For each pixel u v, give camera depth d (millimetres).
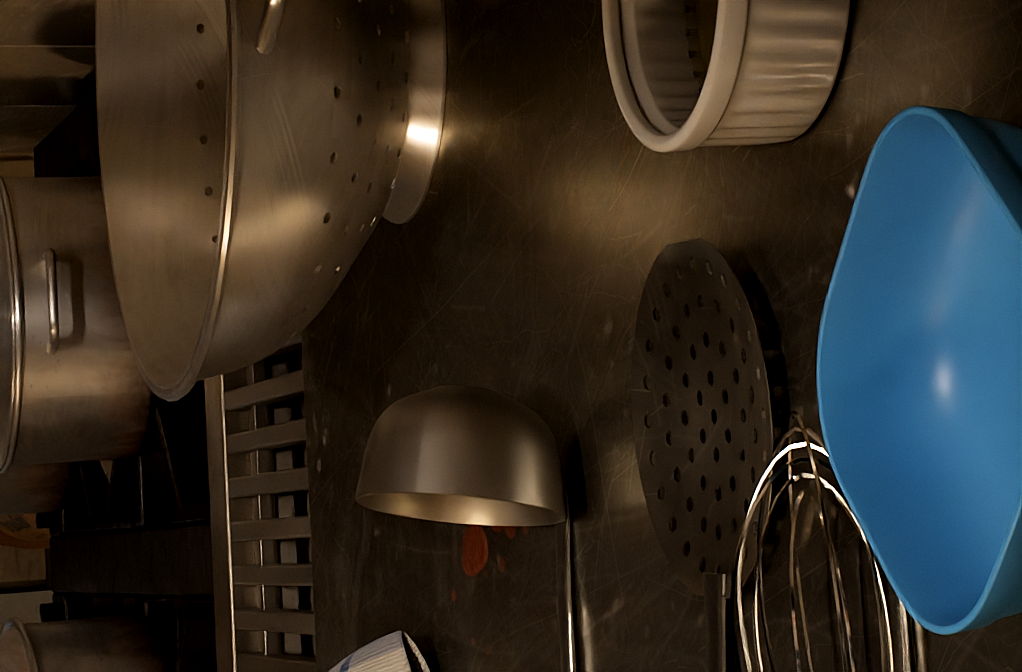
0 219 1908
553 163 944
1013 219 568
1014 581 584
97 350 1900
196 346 1018
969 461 650
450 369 1062
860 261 647
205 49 1195
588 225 913
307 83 977
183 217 1184
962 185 637
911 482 651
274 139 973
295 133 978
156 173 1190
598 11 899
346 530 1212
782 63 719
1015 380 638
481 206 1020
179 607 1990
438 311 1074
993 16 651
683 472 833
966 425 654
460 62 1038
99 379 1908
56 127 2422
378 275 1152
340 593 1225
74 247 1904
